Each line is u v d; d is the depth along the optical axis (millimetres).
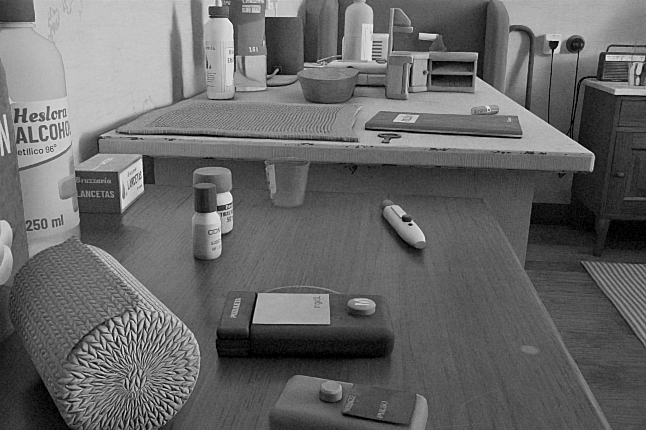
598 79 2672
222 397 313
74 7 729
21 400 308
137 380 271
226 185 534
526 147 726
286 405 255
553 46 2717
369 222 584
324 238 540
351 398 258
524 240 789
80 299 278
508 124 833
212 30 1043
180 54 1117
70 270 304
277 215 600
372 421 246
